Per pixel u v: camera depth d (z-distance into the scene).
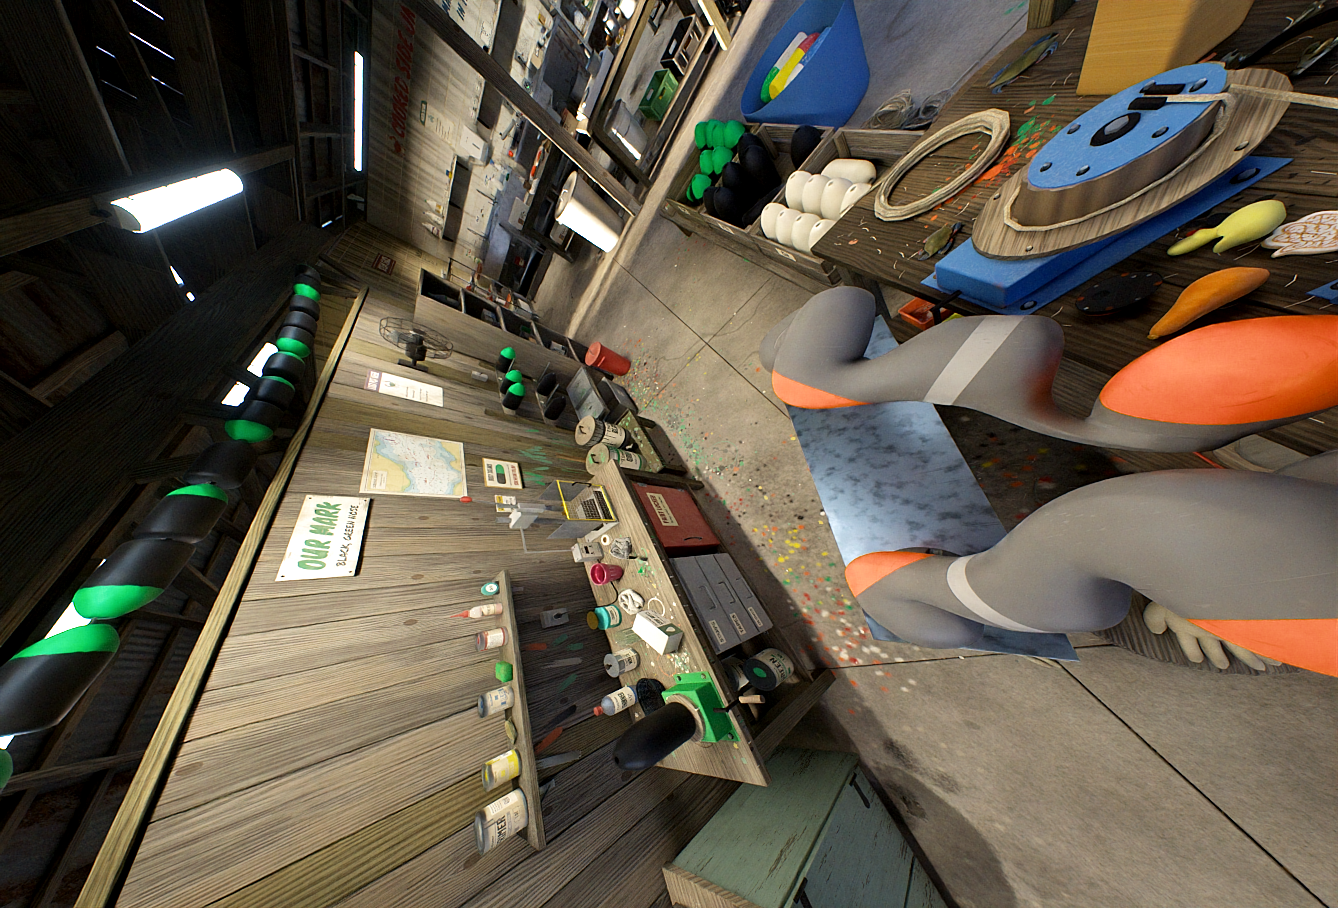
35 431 0.987
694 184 1.847
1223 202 0.508
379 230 5.297
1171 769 0.867
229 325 1.645
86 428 1.058
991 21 1.346
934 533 0.832
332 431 1.533
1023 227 0.585
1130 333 0.559
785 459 1.822
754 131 1.648
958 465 0.812
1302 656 0.201
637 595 1.391
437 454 1.795
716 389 2.284
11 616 0.764
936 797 1.203
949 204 0.776
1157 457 0.834
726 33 2.554
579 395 3.070
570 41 4.194
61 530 0.882
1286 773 0.761
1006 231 0.613
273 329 2.536
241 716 0.824
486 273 5.959
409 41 3.893
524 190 5.046
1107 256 0.584
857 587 0.609
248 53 2.040
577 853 0.994
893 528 0.900
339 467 1.429
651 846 1.110
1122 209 0.513
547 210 5.419
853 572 0.624
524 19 3.963
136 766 2.437
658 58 3.487
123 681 2.364
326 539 1.196
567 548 1.853
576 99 4.462
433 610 1.241
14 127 1.051
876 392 0.448
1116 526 0.252
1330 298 0.439
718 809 1.318
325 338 3.744
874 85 1.685
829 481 1.045
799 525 1.717
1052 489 1.078
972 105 0.764
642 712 1.310
